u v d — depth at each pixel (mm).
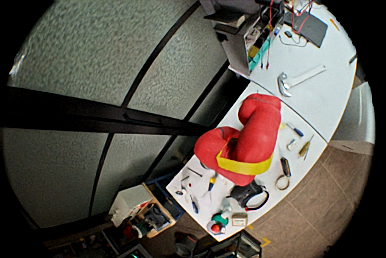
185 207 848
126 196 768
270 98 326
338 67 347
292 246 816
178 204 1188
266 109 259
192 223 1576
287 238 896
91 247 1555
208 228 654
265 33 478
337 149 745
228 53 582
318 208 773
